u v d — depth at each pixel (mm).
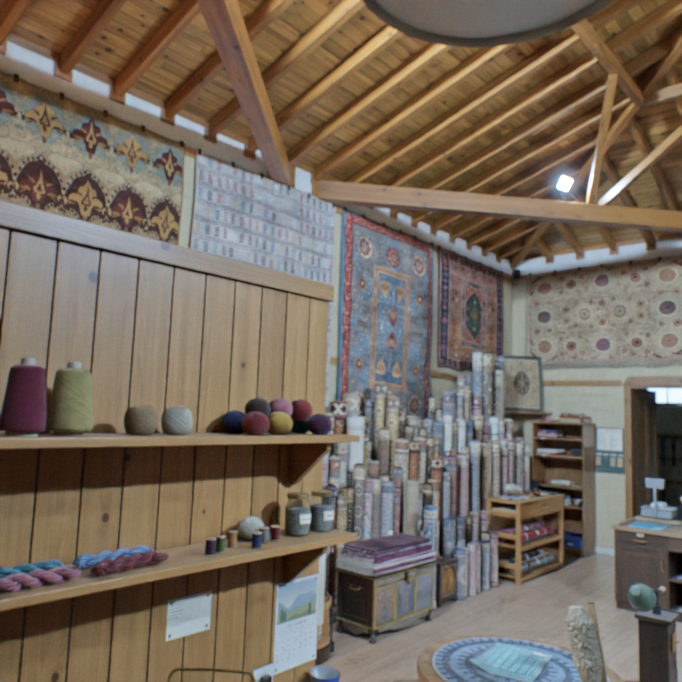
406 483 6342
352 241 7020
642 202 8092
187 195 5474
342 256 6903
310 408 2023
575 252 9308
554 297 9533
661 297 8536
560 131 6843
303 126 5996
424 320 8008
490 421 8062
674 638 3299
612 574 7594
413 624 5534
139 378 1729
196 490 1851
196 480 1853
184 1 4422
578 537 8529
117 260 1697
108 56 4769
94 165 4780
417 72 5397
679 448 11788
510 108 6235
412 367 7815
